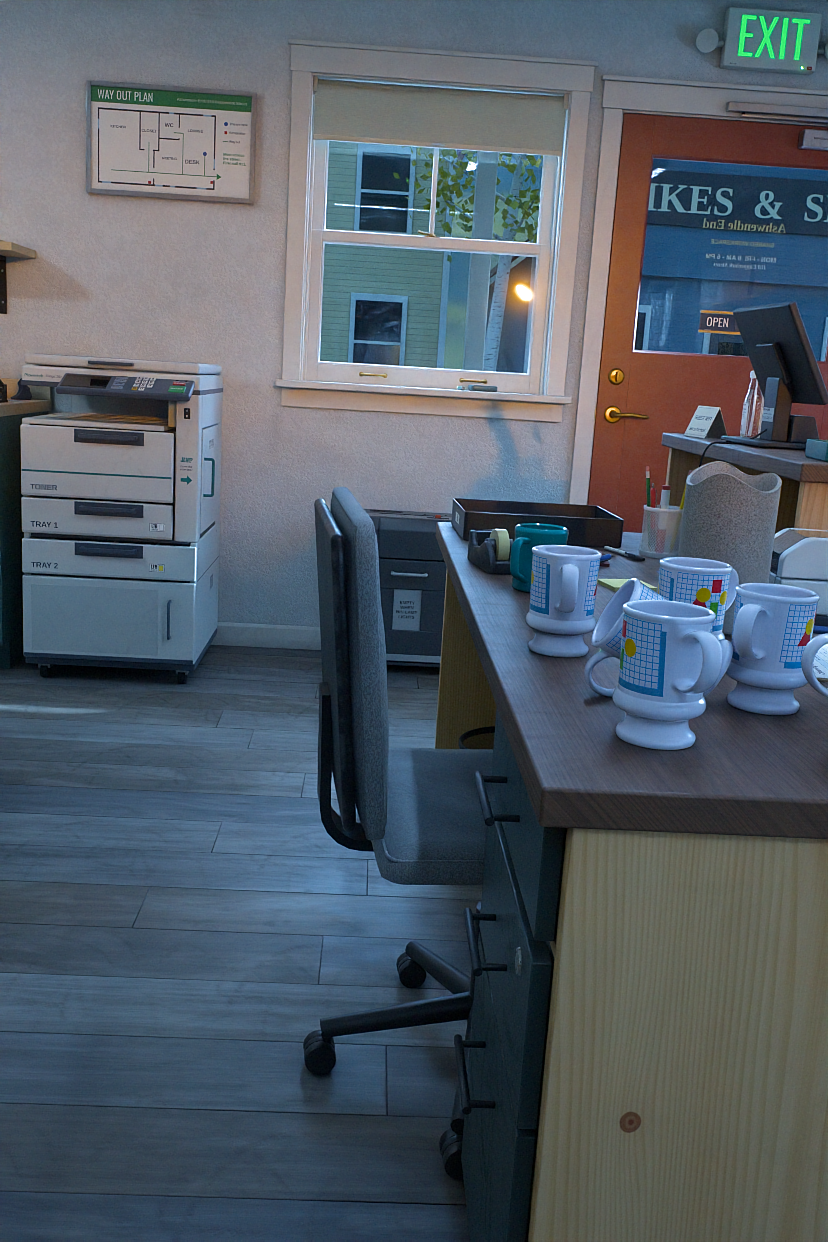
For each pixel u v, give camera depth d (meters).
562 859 0.994
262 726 3.464
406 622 4.111
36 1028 1.852
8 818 2.673
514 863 1.152
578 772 0.980
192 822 2.715
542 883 0.996
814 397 2.080
